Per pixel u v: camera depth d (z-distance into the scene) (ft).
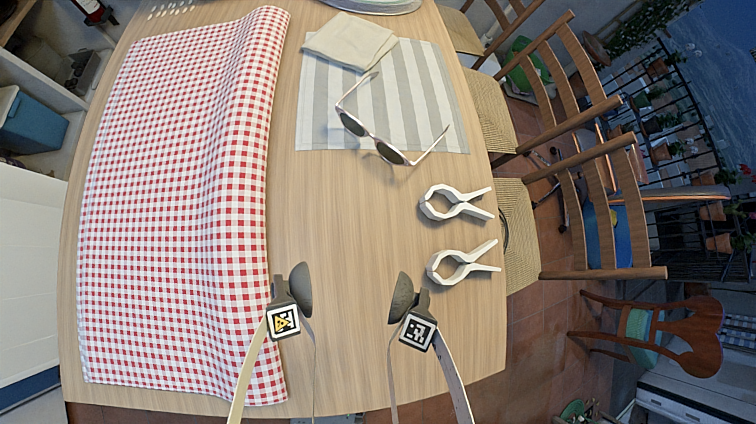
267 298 0.863
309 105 1.119
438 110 1.280
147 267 0.771
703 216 2.807
